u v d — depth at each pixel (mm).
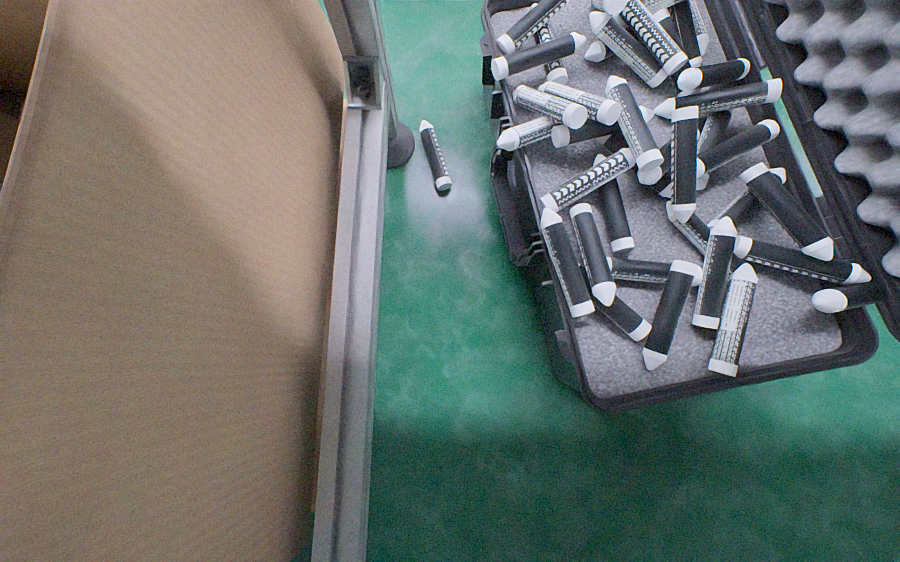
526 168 426
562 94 426
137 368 198
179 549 224
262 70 307
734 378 385
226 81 266
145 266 203
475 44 633
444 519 485
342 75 472
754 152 449
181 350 226
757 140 406
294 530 347
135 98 199
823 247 373
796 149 590
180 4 229
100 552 182
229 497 265
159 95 213
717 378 385
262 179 307
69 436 168
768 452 500
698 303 395
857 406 512
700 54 452
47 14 167
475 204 574
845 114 398
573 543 479
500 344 531
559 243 383
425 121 584
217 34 258
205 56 247
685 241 427
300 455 361
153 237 209
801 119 426
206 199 247
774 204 393
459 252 559
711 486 492
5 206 150
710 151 404
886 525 484
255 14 299
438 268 554
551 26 487
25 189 154
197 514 237
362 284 377
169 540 218
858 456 500
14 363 150
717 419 509
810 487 492
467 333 534
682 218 399
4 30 474
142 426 201
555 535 481
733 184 441
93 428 178
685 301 379
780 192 391
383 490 493
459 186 580
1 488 148
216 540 253
